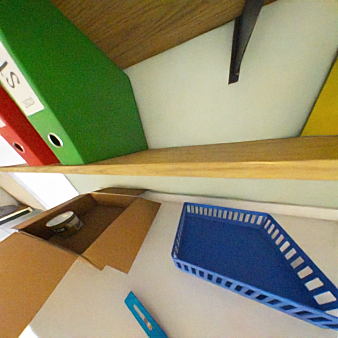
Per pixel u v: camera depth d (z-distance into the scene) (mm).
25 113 151
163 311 191
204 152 165
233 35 212
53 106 135
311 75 212
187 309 190
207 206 362
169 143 386
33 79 119
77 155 164
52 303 216
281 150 117
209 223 372
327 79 200
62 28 148
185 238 325
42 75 126
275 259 249
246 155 110
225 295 202
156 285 226
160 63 275
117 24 191
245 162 87
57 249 235
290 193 346
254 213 311
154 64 279
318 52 196
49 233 379
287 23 190
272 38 203
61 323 190
